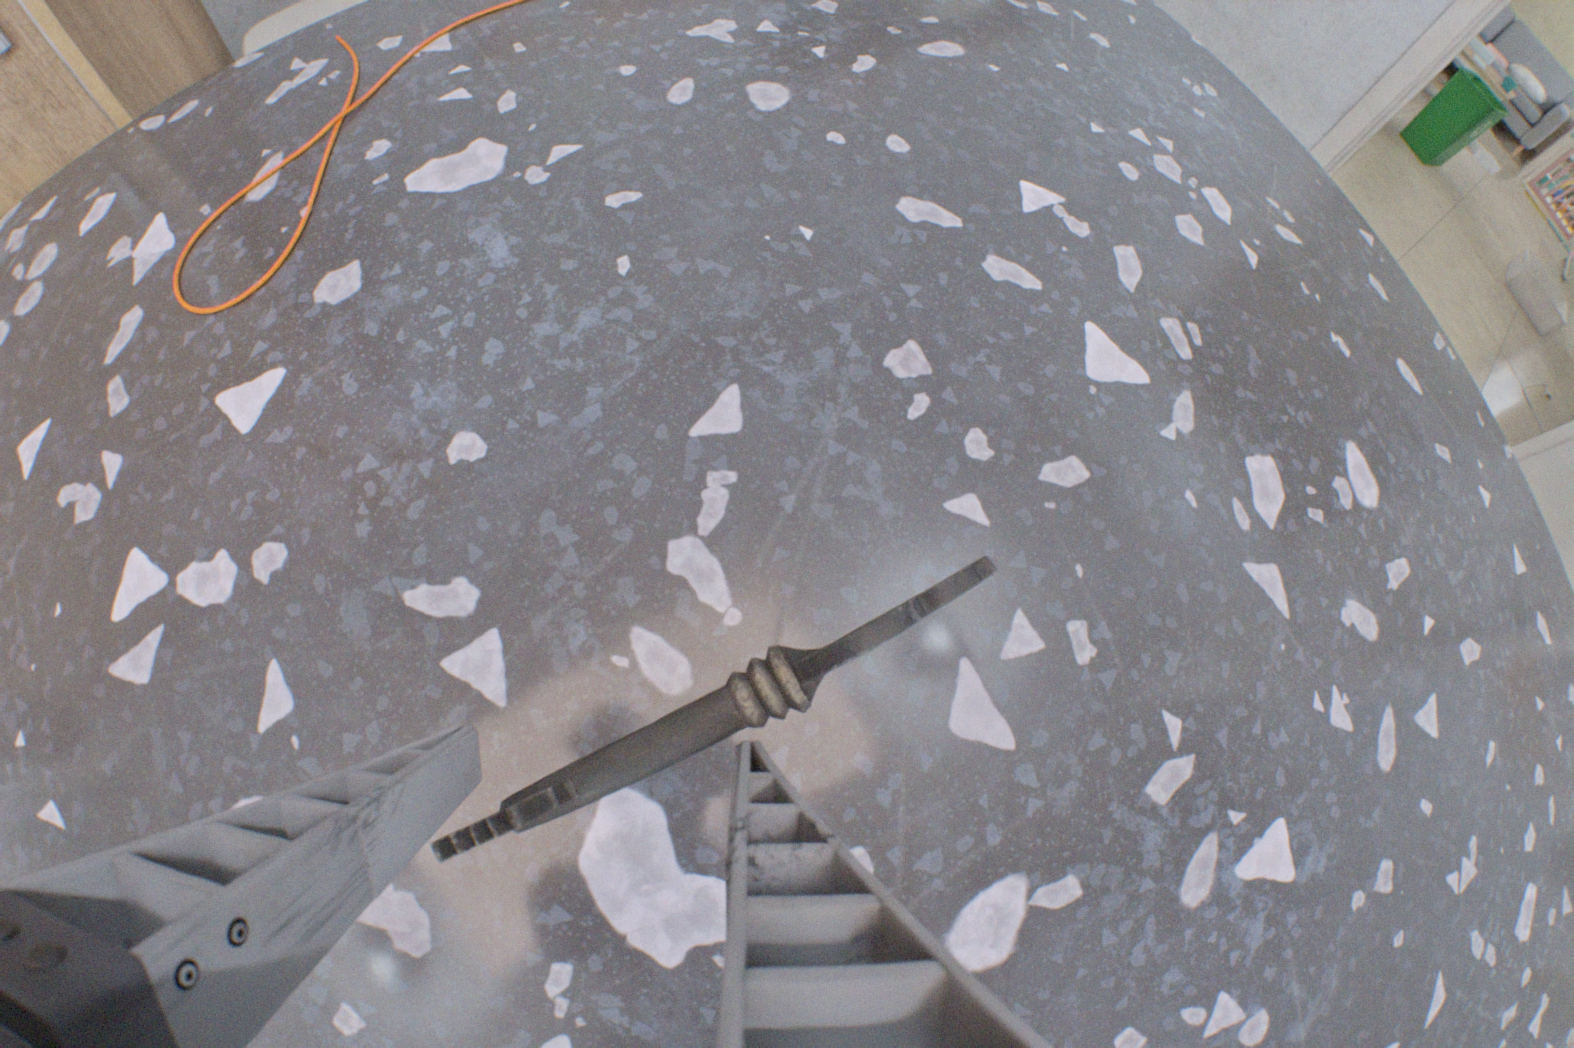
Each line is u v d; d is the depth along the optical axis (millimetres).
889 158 329
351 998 180
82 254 251
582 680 231
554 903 205
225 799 194
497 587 236
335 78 308
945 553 264
